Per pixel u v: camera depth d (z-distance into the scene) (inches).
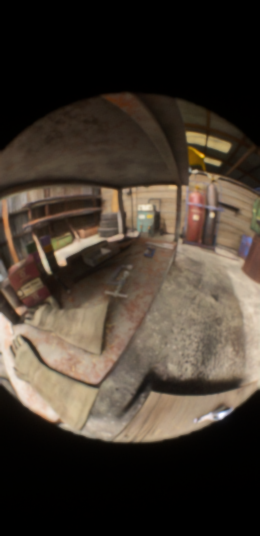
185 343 13.45
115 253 25.78
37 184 9.82
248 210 32.91
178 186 23.88
